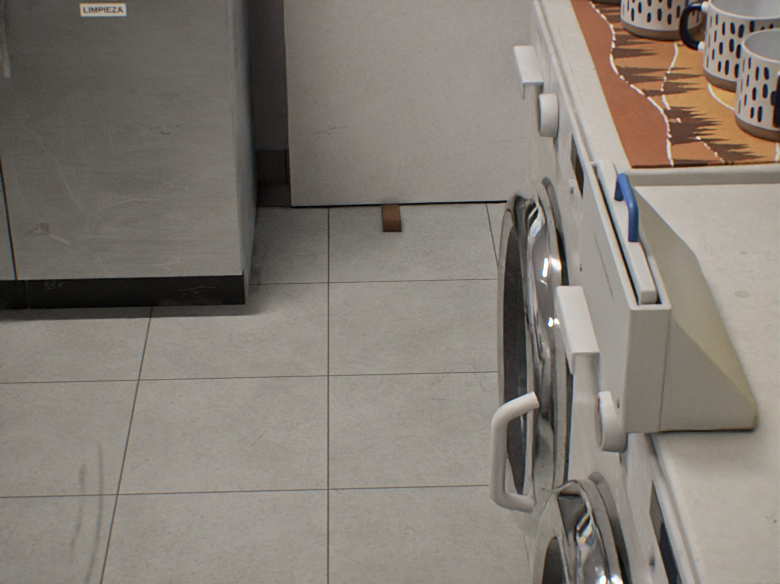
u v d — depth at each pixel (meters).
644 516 1.272
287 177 3.515
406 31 3.233
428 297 3.098
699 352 1.184
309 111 3.308
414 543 2.459
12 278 2.957
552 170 1.989
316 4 3.196
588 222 1.357
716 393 1.201
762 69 1.628
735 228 1.504
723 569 1.085
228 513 2.526
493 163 3.385
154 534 2.482
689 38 1.809
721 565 1.088
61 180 2.863
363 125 3.329
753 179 1.620
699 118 1.712
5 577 2.398
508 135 3.355
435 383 2.840
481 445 2.678
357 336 2.977
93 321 3.030
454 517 2.513
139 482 2.597
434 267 3.199
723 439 1.214
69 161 2.845
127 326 3.013
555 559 1.617
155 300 3.068
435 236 3.311
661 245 1.315
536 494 1.916
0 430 2.725
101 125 2.813
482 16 3.225
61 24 2.720
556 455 1.872
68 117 2.804
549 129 1.893
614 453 1.437
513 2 3.213
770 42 1.696
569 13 1.995
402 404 2.784
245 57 3.186
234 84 2.854
